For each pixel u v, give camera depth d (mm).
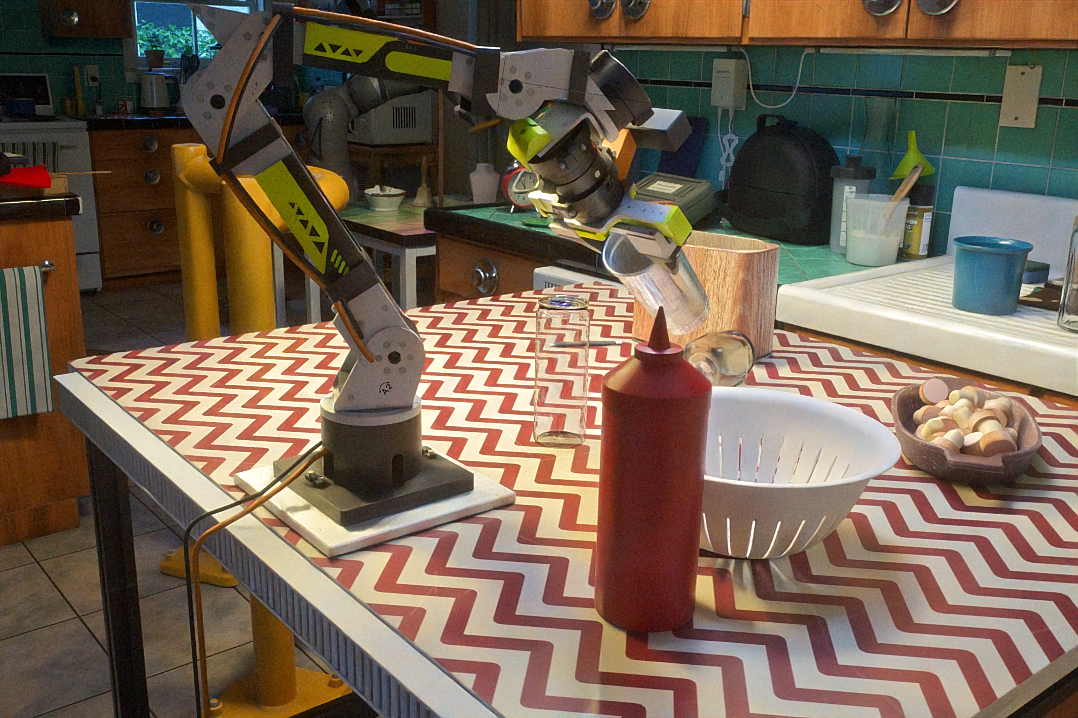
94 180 5468
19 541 2830
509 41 5146
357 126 5367
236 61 848
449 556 890
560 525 953
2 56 5591
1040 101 1968
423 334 1582
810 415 992
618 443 749
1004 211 2024
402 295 2973
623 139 994
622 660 743
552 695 700
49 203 2664
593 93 914
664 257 981
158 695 2180
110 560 1461
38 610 2494
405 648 757
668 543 759
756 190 2320
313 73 6513
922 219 2071
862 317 1680
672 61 2654
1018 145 2014
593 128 947
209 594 2585
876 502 1019
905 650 764
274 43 844
